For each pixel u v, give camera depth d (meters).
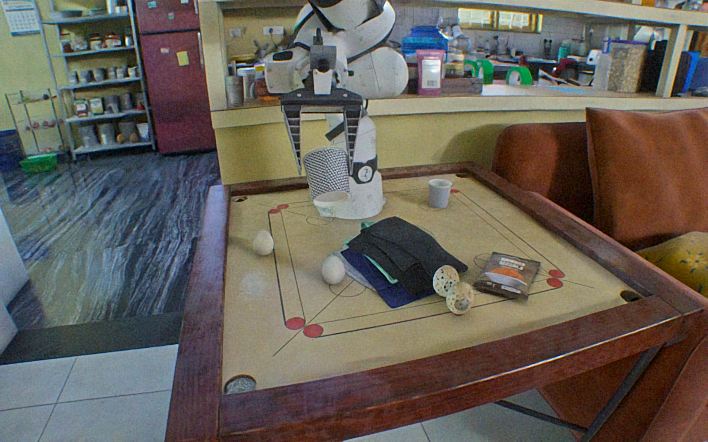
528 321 0.622
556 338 0.557
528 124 1.232
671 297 0.625
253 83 1.270
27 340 1.469
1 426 1.102
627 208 1.093
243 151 1.244
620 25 4.606
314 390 0.490
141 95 3.999
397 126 1.334
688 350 0.662
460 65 1.338
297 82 0.619
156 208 2.713
